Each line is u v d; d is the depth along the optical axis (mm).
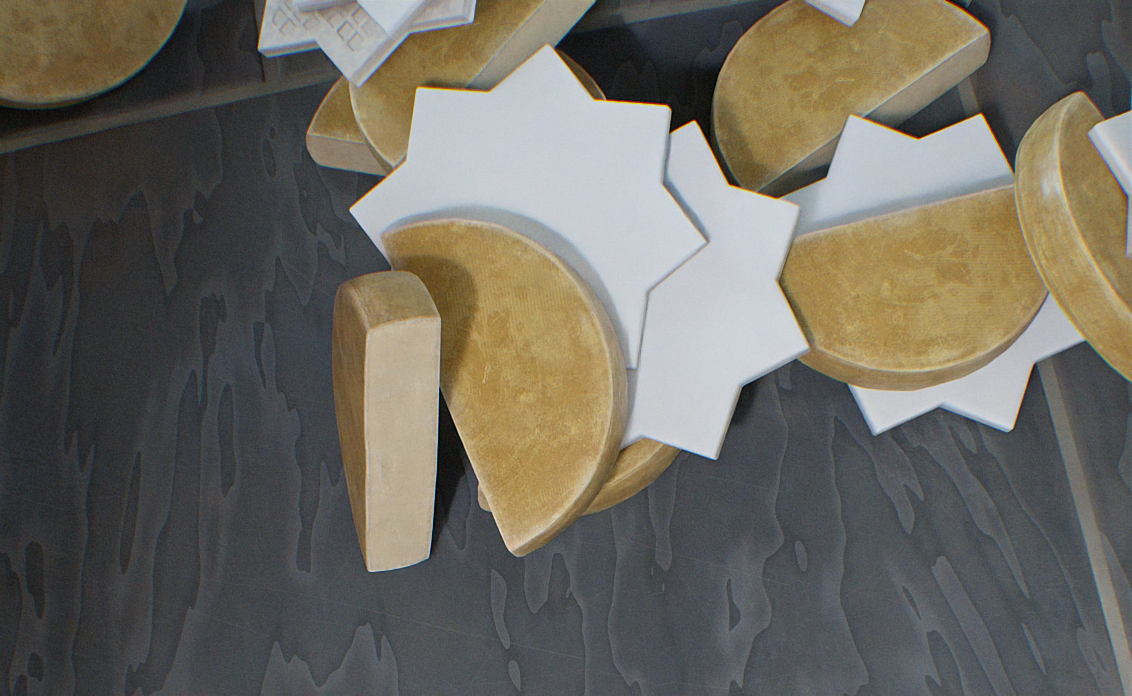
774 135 1017
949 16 1031
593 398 939
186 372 1035
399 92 1000
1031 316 972
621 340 962
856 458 1004
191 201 1060
